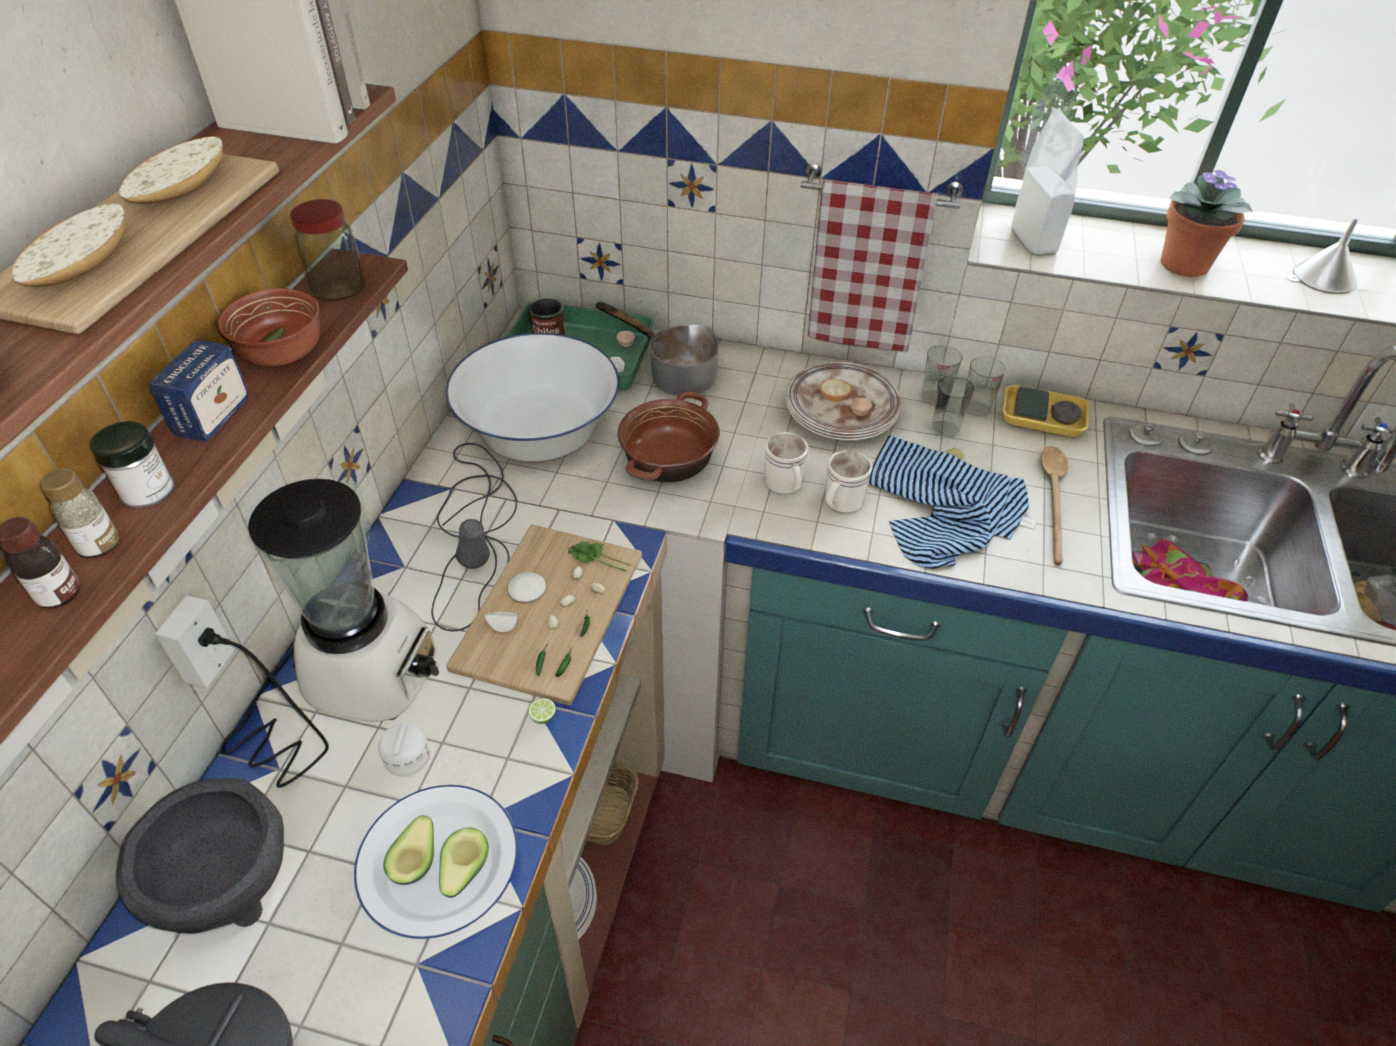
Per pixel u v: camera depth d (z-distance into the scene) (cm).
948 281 202.6
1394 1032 209.3
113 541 108.7
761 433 204.2
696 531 184.3
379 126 161.0
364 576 140.7
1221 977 216.5
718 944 219.5
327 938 131.2
